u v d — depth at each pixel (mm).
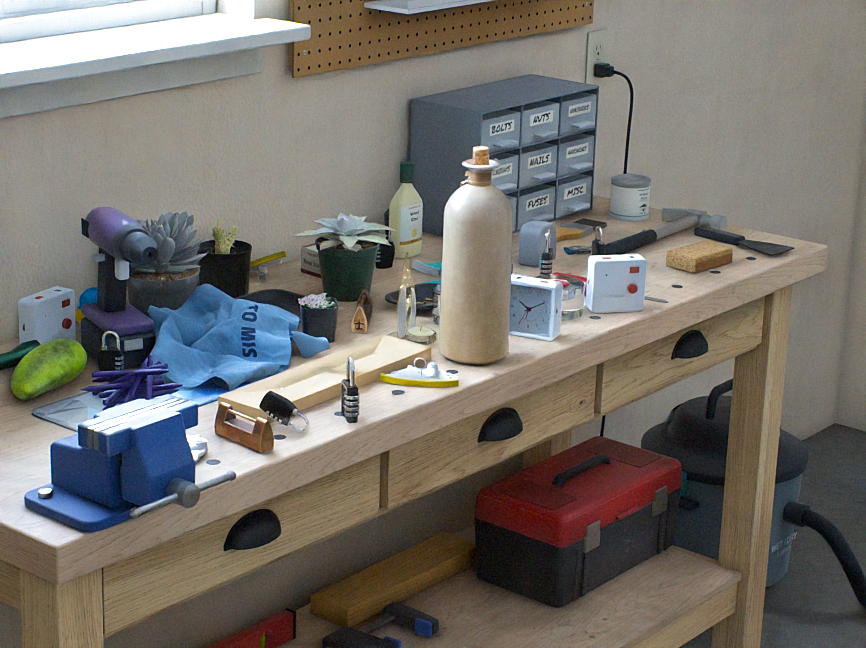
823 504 4644
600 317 3079
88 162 2940
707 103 4306
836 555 3970
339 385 2698
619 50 3989
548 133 3529
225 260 3077
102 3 3037
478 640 3390
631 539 3654
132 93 2962
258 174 3235
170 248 2889
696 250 3365
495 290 2804
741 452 3629
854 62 4807
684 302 3177
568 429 3118
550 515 3475
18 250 2872
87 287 2994
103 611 2366
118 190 3000
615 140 4051
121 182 3001
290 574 3533
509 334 2985
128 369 2781
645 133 4135
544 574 3511
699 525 3977
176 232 2909
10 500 2324
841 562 3969
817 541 4437
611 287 3089
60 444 2309
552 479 3627
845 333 5096
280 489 2485
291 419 2563
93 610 2335
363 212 3468
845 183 4914
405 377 2754
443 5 3321
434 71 3536
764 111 4512
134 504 2288
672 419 4080
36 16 2924
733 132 4422
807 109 4672
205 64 3068
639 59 4054
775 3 4441
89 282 2995
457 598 3545
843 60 4760
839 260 4984
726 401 4091
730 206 4486
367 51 3344
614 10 3943
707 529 3974
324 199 3379
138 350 2777
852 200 4966
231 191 3194
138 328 2765
